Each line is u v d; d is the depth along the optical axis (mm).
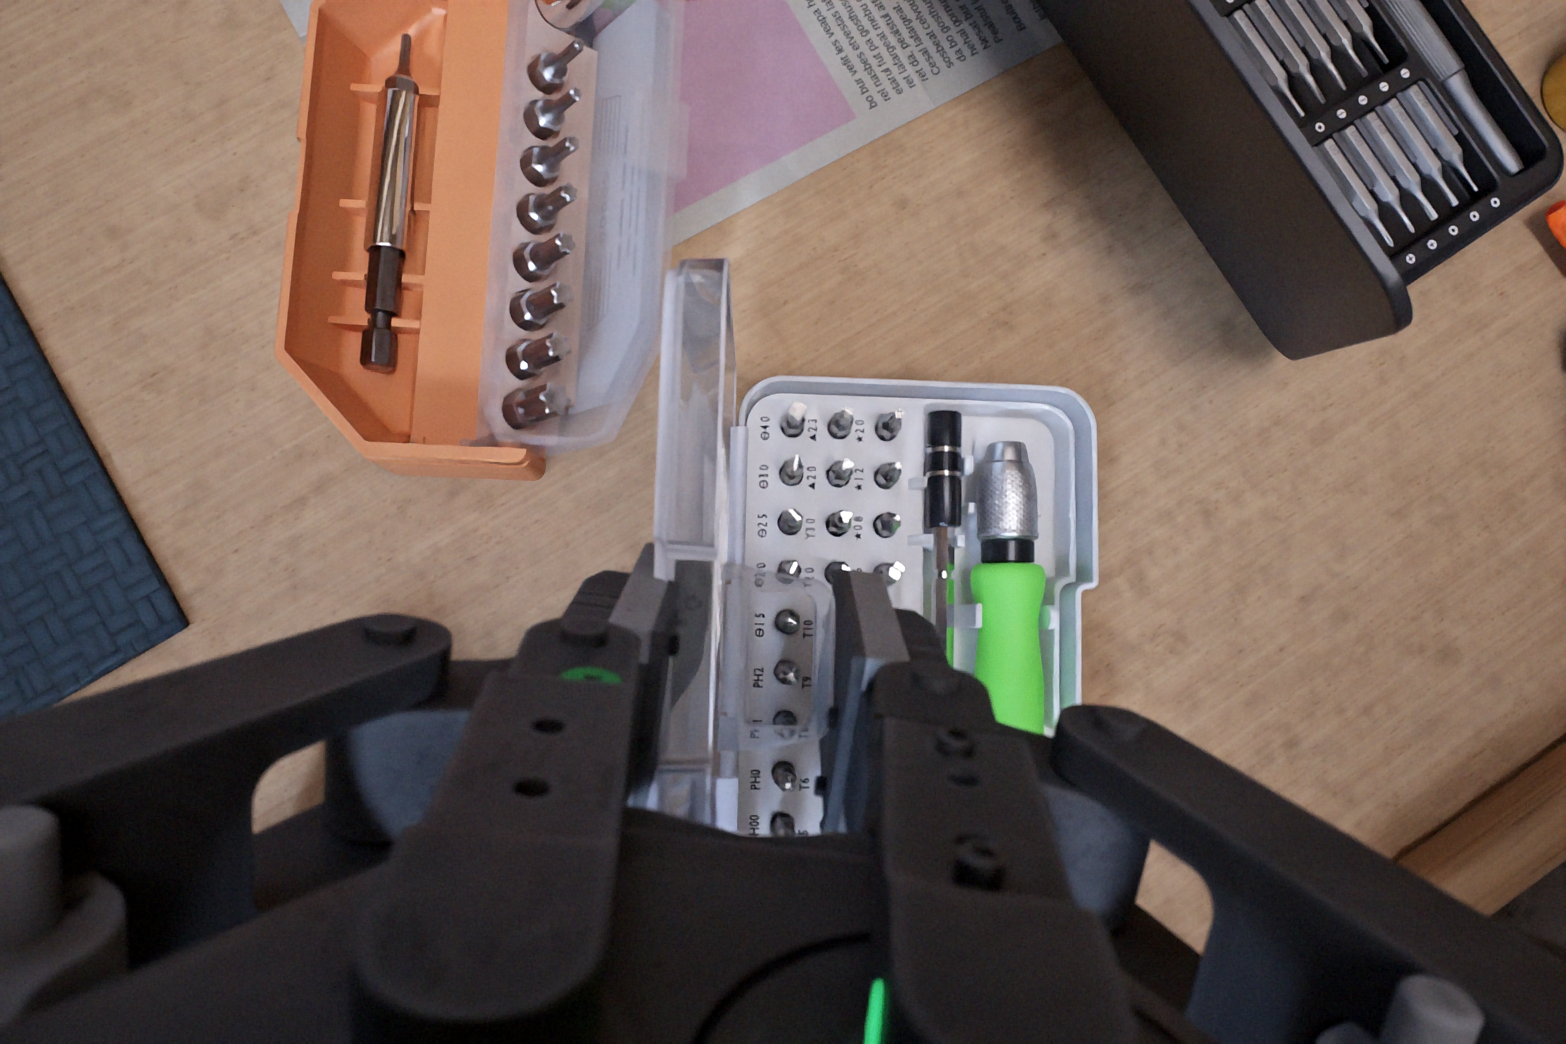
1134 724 100
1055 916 57
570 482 222
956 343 230
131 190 224
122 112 226
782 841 78
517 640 217
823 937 66
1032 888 64
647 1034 56
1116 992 51
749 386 226
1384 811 222
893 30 237
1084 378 230
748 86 234
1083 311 232
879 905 64
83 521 213
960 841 70
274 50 230
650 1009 58
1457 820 219
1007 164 235
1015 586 202
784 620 200
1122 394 230
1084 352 231
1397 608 228
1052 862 67
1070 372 230
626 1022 55
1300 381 233
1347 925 75
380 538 218
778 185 231
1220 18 156
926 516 209
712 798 126
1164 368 231
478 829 62
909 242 232
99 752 73
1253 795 92
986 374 229
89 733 75
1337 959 75
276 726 83
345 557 217
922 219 233
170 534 216
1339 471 231
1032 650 203
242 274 223
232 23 230
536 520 220
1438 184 228
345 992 56
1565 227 233
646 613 119
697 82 233
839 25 237
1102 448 228
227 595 215
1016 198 234
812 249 230
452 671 106
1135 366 231
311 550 217
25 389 215
